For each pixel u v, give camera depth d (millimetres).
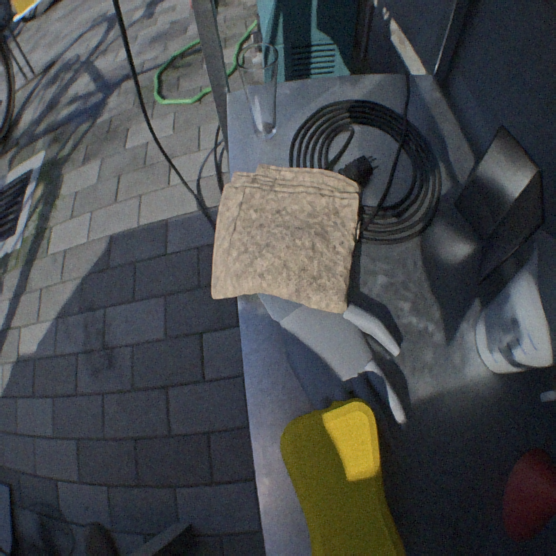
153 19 1242
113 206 830
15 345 687
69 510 541
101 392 649
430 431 333
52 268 768
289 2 546
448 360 361
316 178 428
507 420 328
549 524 264
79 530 525
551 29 247
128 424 623
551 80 287
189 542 513
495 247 362
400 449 329
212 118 927
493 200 362
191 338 690
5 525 484
